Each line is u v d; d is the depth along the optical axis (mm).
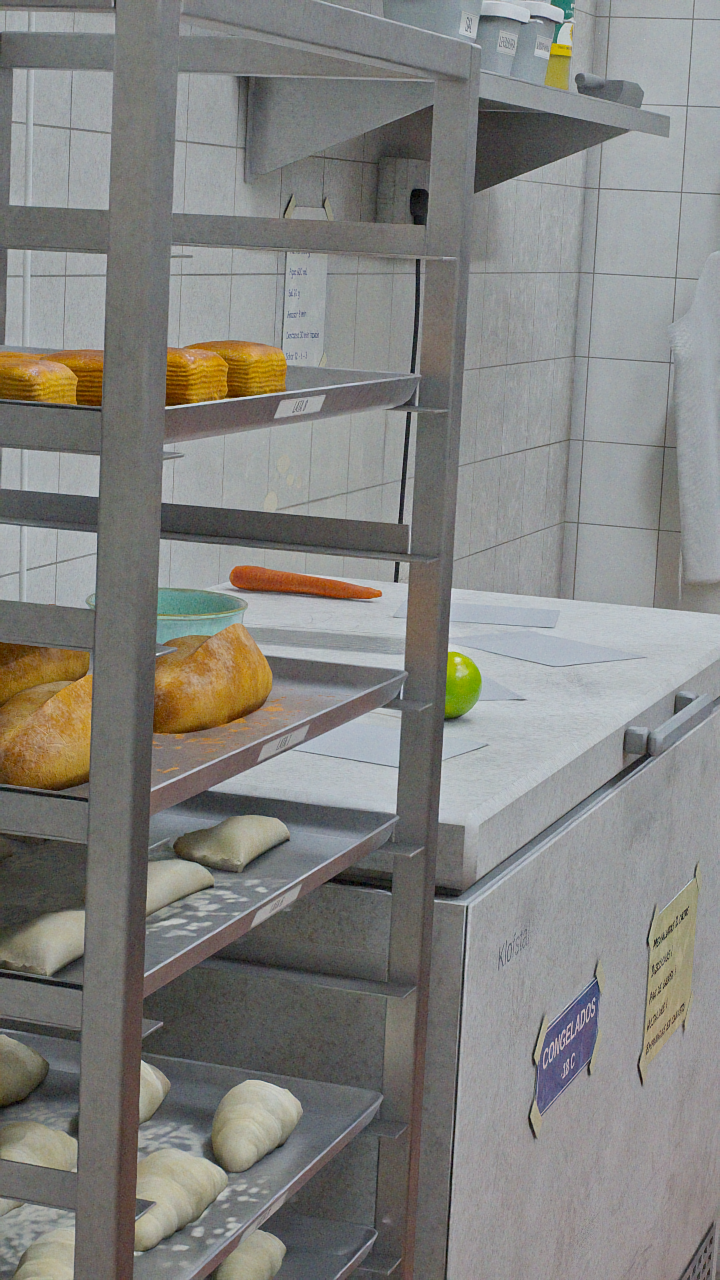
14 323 2557
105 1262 1321
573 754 2076
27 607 1312
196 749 1538
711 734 2607
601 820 2183
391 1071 1796
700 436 4451
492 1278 1993
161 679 1591
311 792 1866
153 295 1242
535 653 2523
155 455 1263
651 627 2733
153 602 1279
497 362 4168
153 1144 1718
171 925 1521
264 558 3272
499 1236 2000
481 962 1868
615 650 2565
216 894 1596
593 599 4678
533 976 2017
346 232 1721
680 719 2298
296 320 3289
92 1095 1310
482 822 1833
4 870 1625
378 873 1851
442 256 1703
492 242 4074
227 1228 1583
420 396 1721
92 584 2793
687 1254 2782
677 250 4539
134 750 1277
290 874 1653
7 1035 1884
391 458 3709
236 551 3179
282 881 1635
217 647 1621
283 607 2743
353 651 2485
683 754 2483
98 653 1274
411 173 3535
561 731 2140
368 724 2128
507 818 1896
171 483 2968
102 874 1290
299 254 3275
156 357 1253
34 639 1313
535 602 2874
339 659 2436
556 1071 2115
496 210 4077
